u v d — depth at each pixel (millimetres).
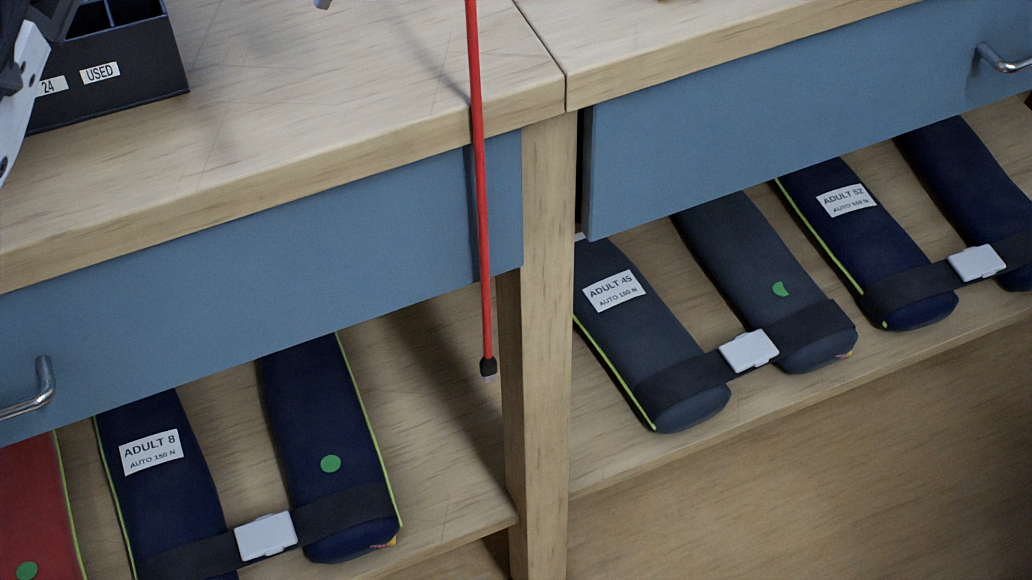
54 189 773
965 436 1666
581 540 1583
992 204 1572
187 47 856
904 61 989
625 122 905
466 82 826
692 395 1401
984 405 1696
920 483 1622
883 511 1598
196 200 774
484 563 1566
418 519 1359
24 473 1359
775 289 1494
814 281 1557
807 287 1499
